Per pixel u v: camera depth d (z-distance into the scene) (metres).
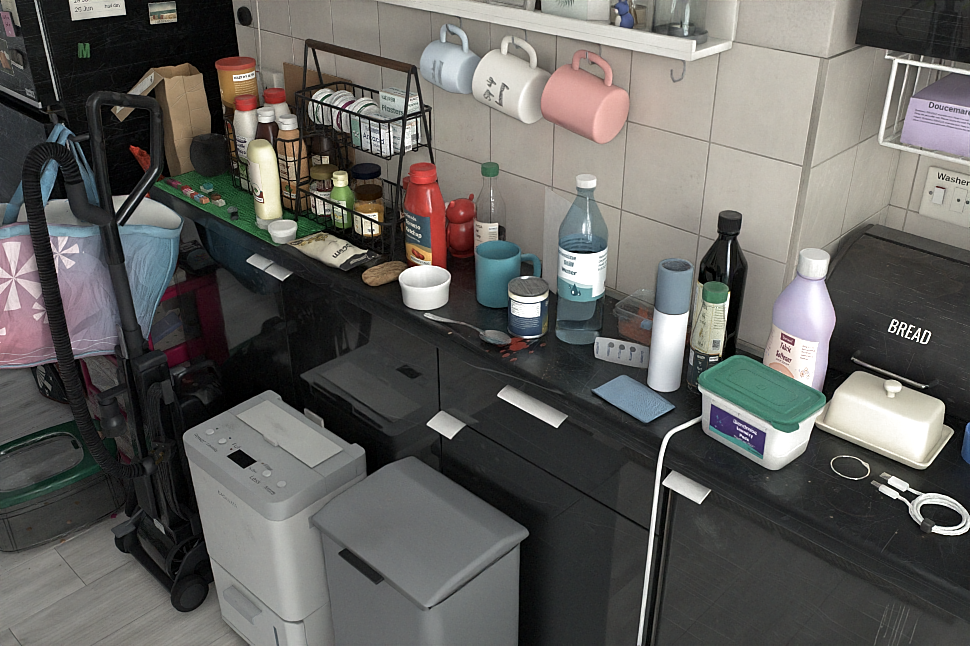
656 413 1.327
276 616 1.898
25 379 3.108
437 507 1.598
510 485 1.602
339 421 1.959
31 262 1.802
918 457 1.217
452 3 1.528
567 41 1.523
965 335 1.298
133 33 2.468
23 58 2.318
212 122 2.734
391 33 1.824
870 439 1.254
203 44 2.627
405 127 1.670
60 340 1.843
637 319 1.579
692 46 1.242
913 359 1.336
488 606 1.560
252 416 1.952
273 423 1.929
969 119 1.182
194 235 2.135
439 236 1.674
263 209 1.885
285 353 2.022
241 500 1.794
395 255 1.810
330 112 1.752
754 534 1.243
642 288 1.602
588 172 1.594
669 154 1.461
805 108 1.272
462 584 1.473
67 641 2.123
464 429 1.640
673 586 1.397
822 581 1.188
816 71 1.241
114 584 2.281
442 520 1.570
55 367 2.832
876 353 1.372
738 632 1.333
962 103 1.193
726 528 1.276
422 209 1.641
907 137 1.244
